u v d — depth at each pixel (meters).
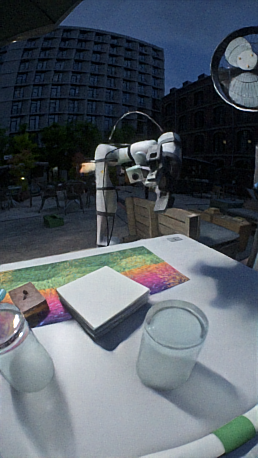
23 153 6.502
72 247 2.175
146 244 0.558
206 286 0.343
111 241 0.758
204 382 0.149
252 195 4.059
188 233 1.261
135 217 2.288
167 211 1.593
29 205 5.516
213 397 0.127
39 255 1.909
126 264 0.430
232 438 0.061
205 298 0.306
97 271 0.334
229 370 0.158
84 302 0.247
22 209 4.822
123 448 0.077
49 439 0.072
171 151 0.353
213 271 0.401
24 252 1.958
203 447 0.062
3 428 0.062
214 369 0.164
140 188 12.415
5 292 0.279
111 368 0.174
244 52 0.294
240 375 0.147
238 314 0.256
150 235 1.833
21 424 0.077
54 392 0.130
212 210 2.447
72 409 0.114
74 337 0.216
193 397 0.132
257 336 0.201
